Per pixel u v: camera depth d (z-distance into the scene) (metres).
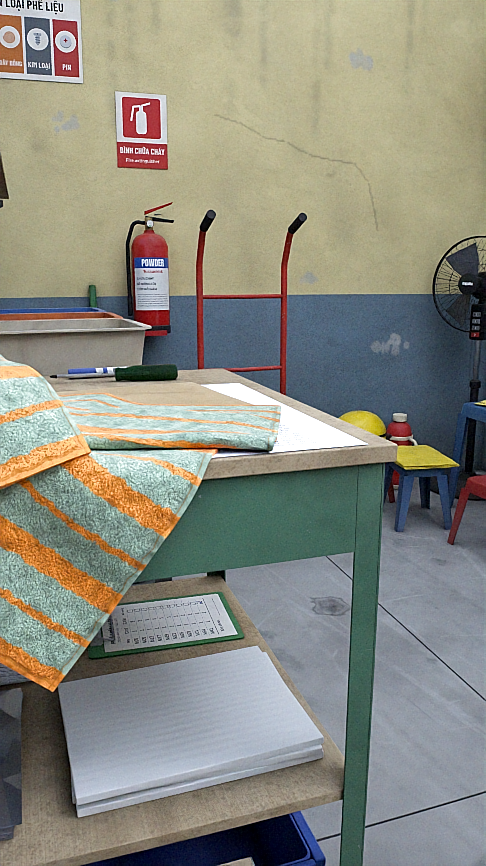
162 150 2.608
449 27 2.868
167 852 0.995
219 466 0.591
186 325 2.794
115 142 2.550
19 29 2.360
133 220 2.635
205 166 2.676
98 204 2.581
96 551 0.559
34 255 2.549
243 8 2.586
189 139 2.634
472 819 1.182
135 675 0.901
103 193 2.578
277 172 2.773
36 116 2.444
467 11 2.878
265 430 0.666
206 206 2.713
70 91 2.461
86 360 1.252
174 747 0.759
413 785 1.269
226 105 2.649
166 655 1.004
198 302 2.482
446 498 2.588
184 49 2.553
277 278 2.874
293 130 2.755
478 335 2.938
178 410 0.699
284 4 2.631
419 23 2.822
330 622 1.896
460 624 1.878
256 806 0.709
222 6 2.561
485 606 1.982
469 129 3.004
